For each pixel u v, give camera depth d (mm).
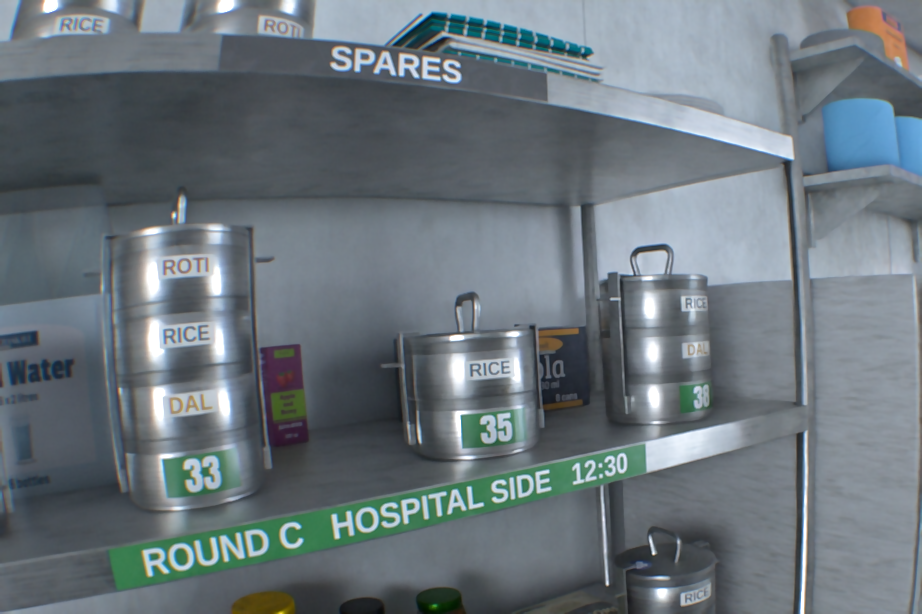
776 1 1611
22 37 311
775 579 1038
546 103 588
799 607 936
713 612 877
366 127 595
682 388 788
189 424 455
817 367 943
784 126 857
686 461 737
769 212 1597
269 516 448
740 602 1095
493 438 636
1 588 302
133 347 435
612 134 711
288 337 881
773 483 1023
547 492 615
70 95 340
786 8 1643
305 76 437
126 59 338
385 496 510
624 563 880
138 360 436
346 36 884
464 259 1065
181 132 493
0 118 323
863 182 1526
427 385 631
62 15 321
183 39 365
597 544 1287
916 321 822
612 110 640
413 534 1030
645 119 670
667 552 911
